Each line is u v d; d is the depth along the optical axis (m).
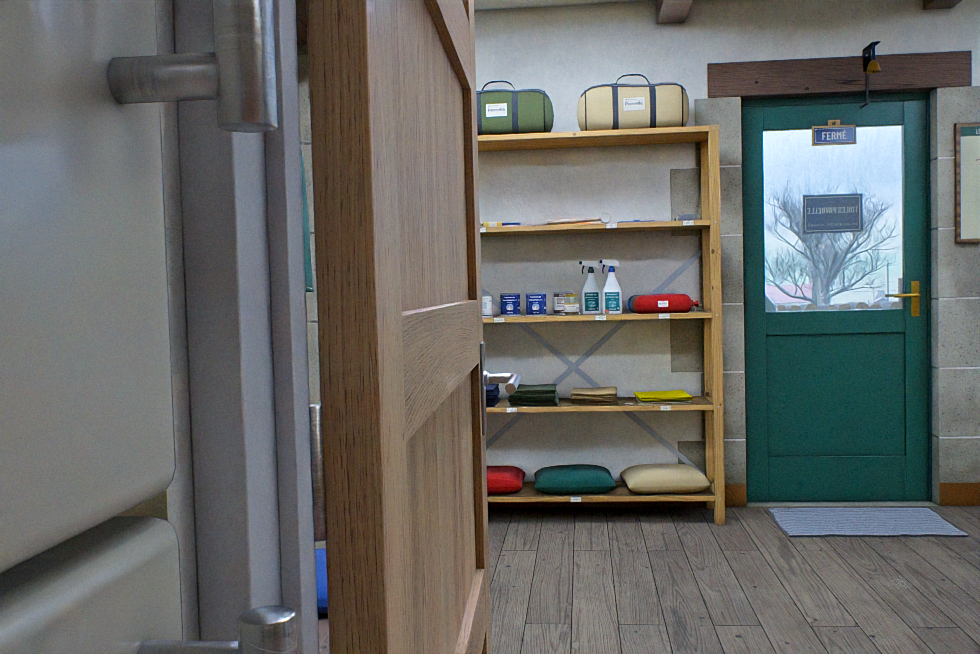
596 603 3.394
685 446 4.798
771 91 4.665
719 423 4.421
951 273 4.628
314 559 0.609
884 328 4.765
